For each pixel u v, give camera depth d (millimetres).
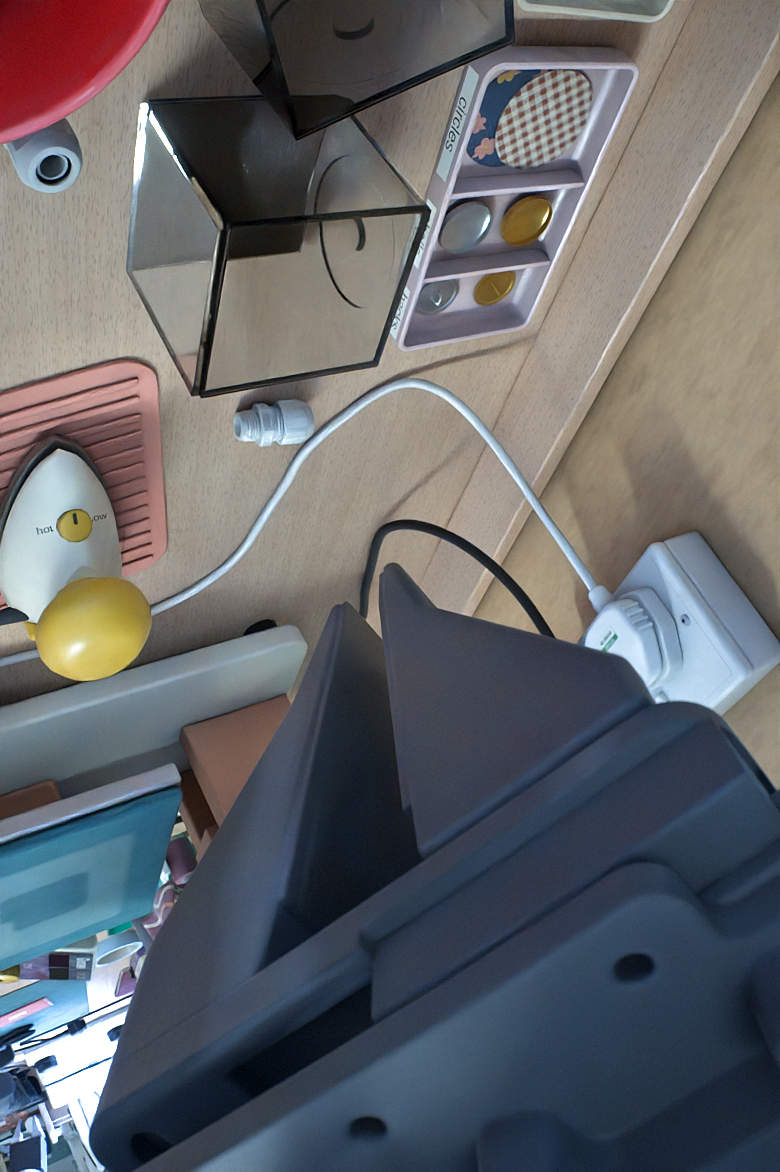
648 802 61
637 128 456
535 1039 57
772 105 407
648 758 66
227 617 670
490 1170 56
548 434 586
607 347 522
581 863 61
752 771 66
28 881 599
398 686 103
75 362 414
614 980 55
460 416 604
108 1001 2090
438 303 488
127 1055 79
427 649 106
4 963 719
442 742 85
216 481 537
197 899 95
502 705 83
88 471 446
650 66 428
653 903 54
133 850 646
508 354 572
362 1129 61
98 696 616
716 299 468
